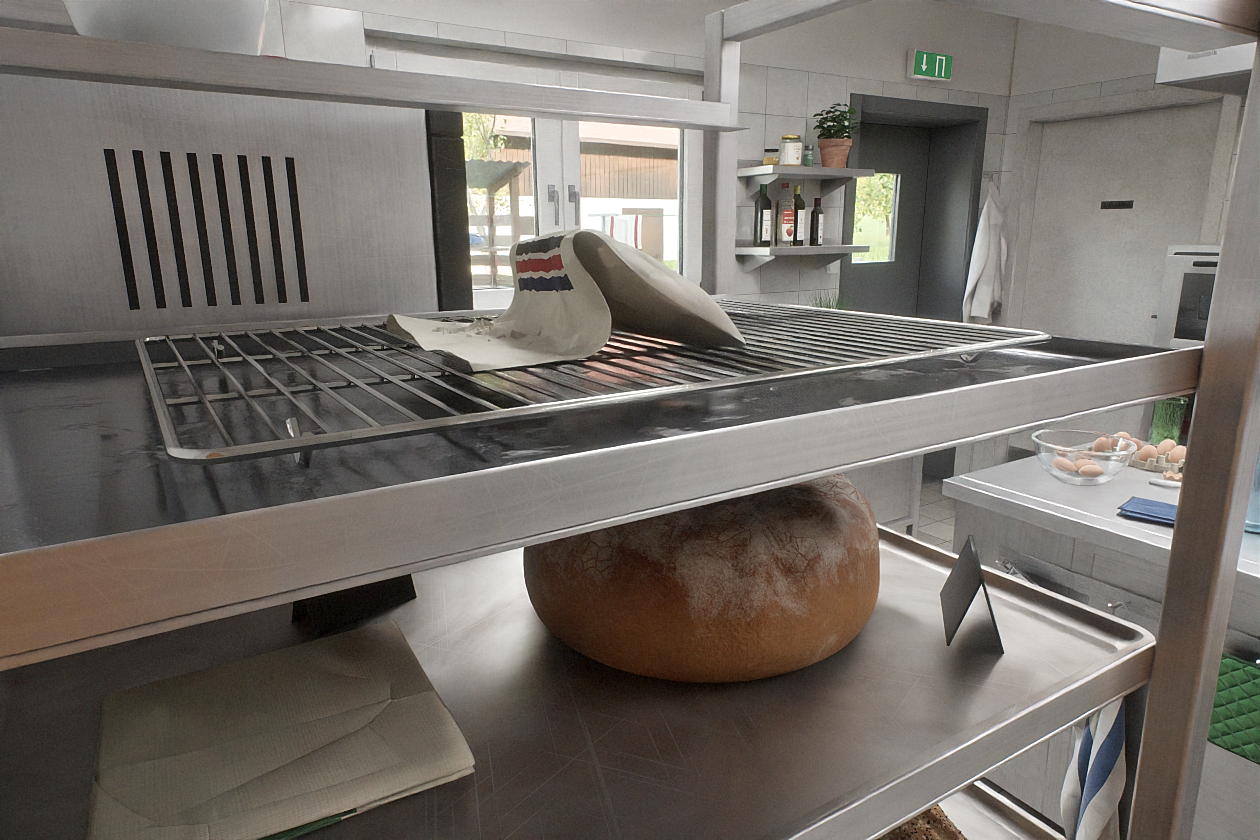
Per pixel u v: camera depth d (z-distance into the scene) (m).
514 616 0.537
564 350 0.399
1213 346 0.419
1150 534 1.604
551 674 0.467
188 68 0.508
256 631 0.521
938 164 4.562
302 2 2.527
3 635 0.165
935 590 0.573
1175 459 2.029
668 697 0.444
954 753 0.372
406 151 0.643
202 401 0.294
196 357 0.521
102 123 0.536
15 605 0.165
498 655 0.489
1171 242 3.953
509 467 0.219
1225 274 0.410
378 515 0.202
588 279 0.371
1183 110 3.842
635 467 0.242
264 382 0.436
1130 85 3.920
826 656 0.460
